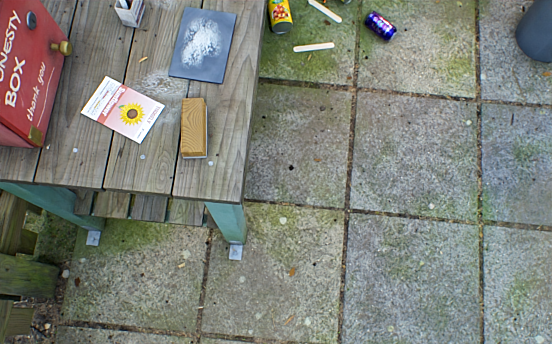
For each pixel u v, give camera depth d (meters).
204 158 0.871
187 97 0.913
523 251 1.631
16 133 0.809
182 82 0.911
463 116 1.761
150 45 0.931
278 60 1.818
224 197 0.851
